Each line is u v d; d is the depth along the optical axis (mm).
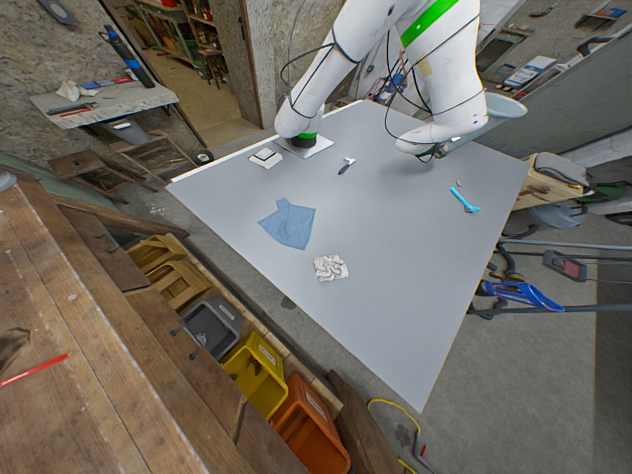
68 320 316
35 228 403
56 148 1028
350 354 960
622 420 900
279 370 662
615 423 892
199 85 2550
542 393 934
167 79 2573
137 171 1484
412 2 248
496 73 3547
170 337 397
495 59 3402
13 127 865
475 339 1048
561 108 1526
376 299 471
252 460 297
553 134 1662
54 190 905
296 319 1031
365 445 527
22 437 242
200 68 2498
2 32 665
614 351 1073
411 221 625
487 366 980
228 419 329
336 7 1463
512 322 1117
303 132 706
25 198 444
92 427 251
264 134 2016
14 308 319
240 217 577
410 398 368
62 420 252
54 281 347
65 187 1020
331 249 541
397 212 643
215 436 282
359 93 2605
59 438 244
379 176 743
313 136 740
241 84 1670
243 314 845
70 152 1083
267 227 564
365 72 2337
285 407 587
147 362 307
